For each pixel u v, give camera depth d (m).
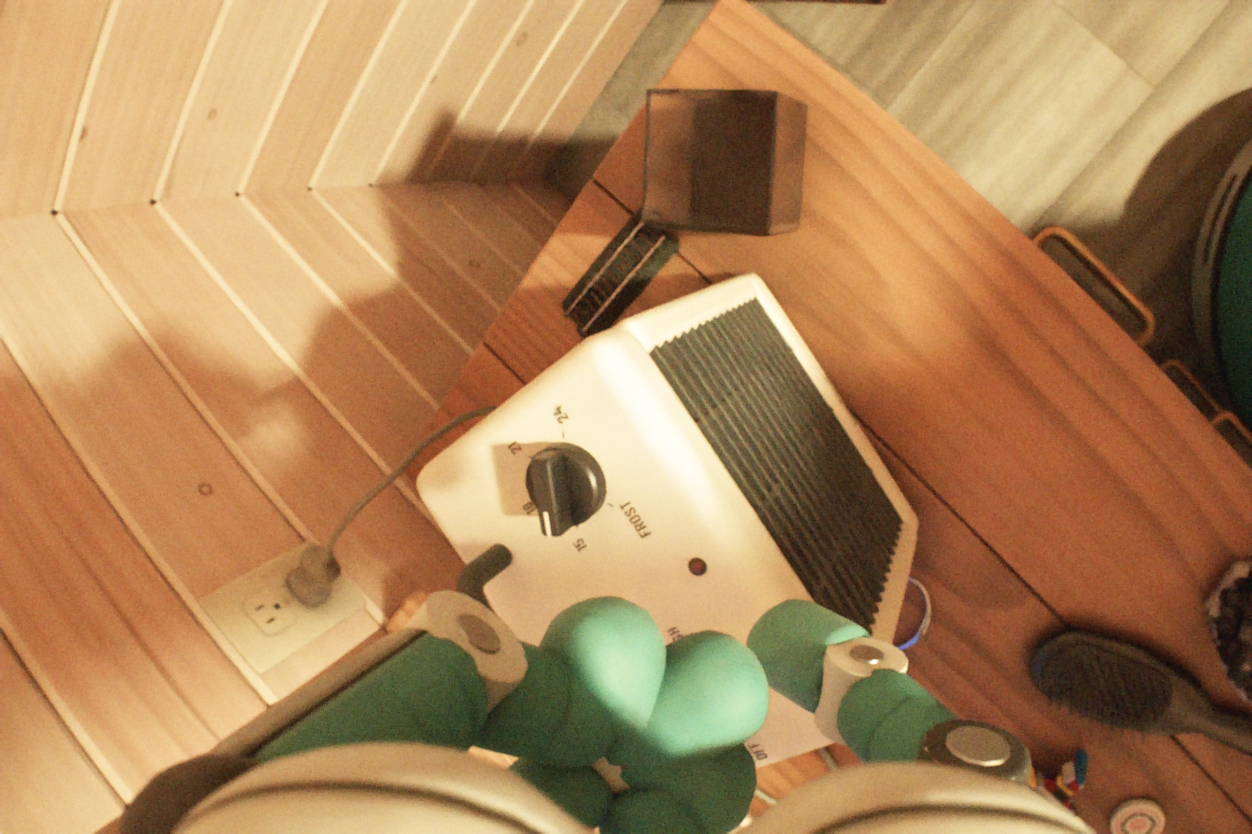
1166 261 1.081
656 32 1.330
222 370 0.663
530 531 0.339
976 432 0.472
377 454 0.713
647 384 0.307
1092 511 0.451
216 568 0.526
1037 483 0.463
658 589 0.319
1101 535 0.452
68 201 0.661
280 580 0.547
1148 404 0.421
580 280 0.559
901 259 0.464
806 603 0.161
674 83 0.493
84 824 0.352
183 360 0.641
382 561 0.628
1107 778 0.487
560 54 1.193
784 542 0.331
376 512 0.662
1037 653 0.475
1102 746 0.483
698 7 1.287
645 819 0.118
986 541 0.487
